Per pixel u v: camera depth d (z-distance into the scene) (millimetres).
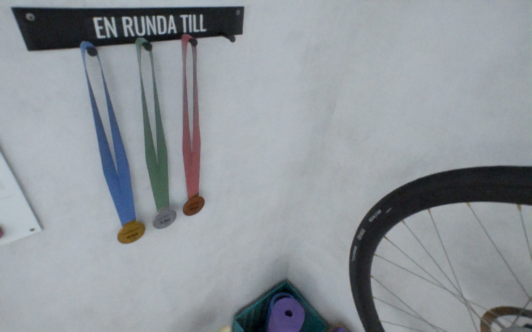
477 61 615
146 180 614
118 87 476
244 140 744
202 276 973
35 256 544
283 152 886
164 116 560
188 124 575
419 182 510
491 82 609
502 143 627
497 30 577
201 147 663
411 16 684
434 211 791
